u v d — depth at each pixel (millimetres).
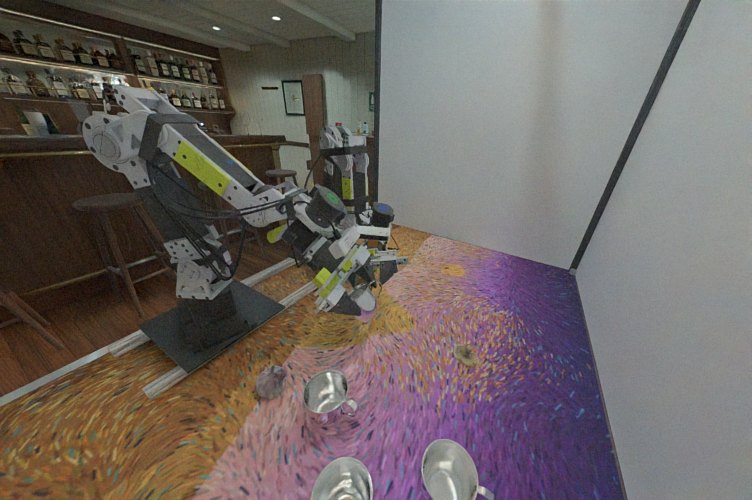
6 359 1399
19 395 436
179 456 370
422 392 483
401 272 872
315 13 2303
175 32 3226
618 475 383
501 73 836
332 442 399
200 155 395
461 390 491
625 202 672
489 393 489
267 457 376
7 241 1513
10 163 1448
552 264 985
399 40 953
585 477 378
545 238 962
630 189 665
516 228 1001
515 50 796
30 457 359
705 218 369
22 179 1496
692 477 275
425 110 1002
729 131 373
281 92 3617
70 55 2717
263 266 2430
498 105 874
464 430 426
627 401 421
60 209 1647
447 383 503
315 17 2313
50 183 1585
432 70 935
